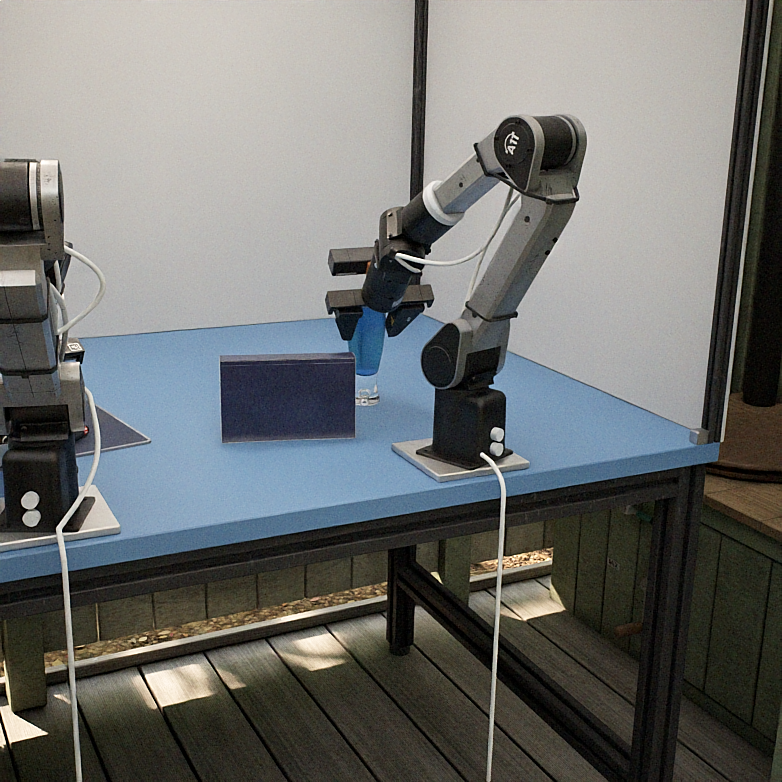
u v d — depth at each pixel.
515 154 1.178
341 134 2.085
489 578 2.723
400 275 1.398
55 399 1.100
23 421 1.114
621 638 2.441
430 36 2.078
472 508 1.336
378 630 2.513
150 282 1.999
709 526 2.155
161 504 1.227
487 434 1.333
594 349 1.712
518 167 1.180
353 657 2.408
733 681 2.131
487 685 2.295
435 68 2.074
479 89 1.939
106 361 1.820
